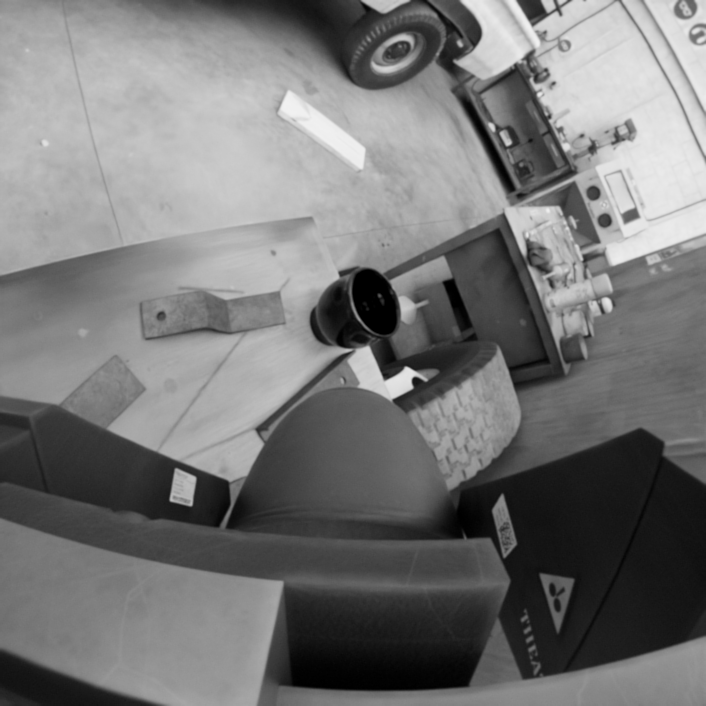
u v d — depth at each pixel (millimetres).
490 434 759
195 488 93
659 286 1502
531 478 71
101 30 1118
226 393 379
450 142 3304
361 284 472
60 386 270
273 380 422
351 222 1876
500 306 1231
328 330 431
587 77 3357
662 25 2545
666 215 3318
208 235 409
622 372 928
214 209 1335
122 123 1132
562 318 1208
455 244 1225
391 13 1765
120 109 1134
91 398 283
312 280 503
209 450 350
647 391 761
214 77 1486
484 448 749
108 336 309
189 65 1400
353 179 1995
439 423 715
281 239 483
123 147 1121
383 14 1777
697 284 1234
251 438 385
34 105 908
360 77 2253
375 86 2424
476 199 3291
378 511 91
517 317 1199
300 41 2063
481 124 4468
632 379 858
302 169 1730
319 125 1861
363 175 2075
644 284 1677
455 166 3175
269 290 450
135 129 1165
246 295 426
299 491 98
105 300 314
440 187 2780
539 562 62
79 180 993
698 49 2435
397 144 2497
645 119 3114
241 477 365
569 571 51
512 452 850
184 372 353
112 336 312
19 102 872
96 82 1079
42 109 927
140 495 65
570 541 53
